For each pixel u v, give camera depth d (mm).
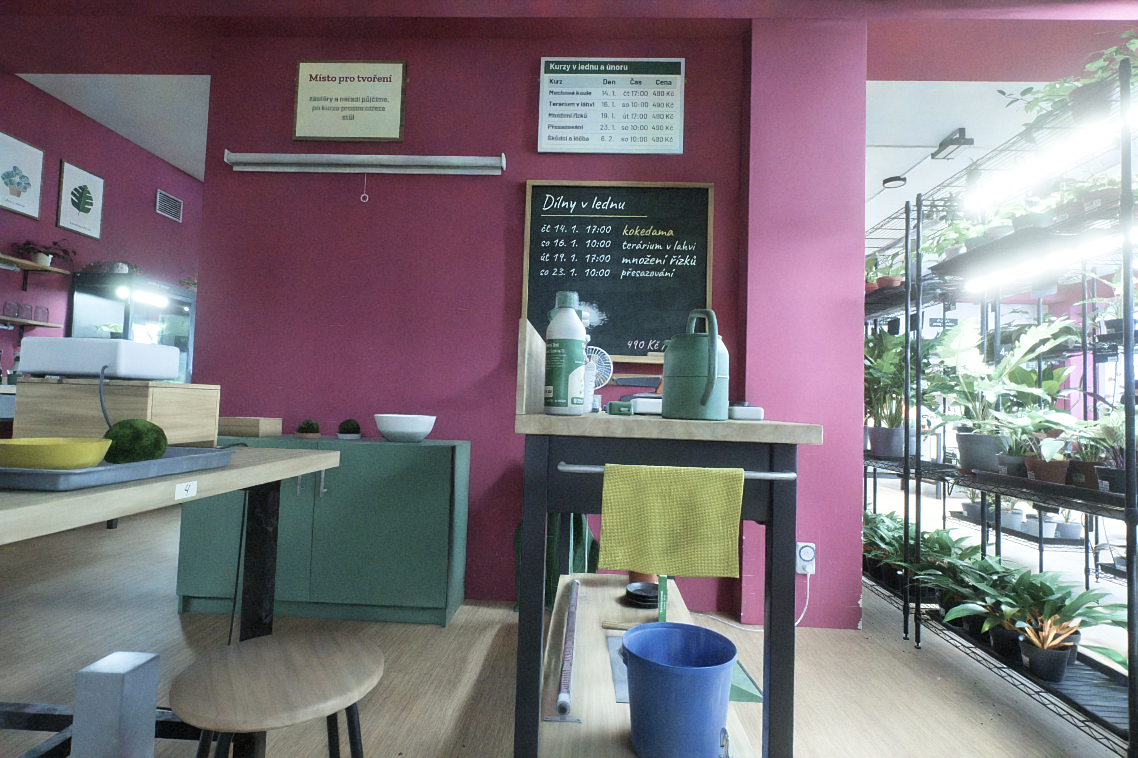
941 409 8669
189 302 4706
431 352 2731
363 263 2766
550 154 2755
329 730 1076
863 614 2637
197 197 5402
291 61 2832
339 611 2370
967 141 3968
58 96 3952
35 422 1268
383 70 2792
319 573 2336
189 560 2361
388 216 2773
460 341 2728
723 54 2744
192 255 5359
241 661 961
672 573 888
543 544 967
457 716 1670
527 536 969
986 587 1897
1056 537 3417
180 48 2963
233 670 929
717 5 2603
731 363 2670
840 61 2567
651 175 2729
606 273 2702
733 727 1216
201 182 5450
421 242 2759
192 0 2710
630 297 2692
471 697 1780
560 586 2124
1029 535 3409
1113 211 1533
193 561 2360
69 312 4124
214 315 2784
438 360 2728
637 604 1927
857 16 2574
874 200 5370
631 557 894
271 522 1339
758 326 2524
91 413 1264
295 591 2336
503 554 2670
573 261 2712
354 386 2738
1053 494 1657
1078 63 2843
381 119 2780
